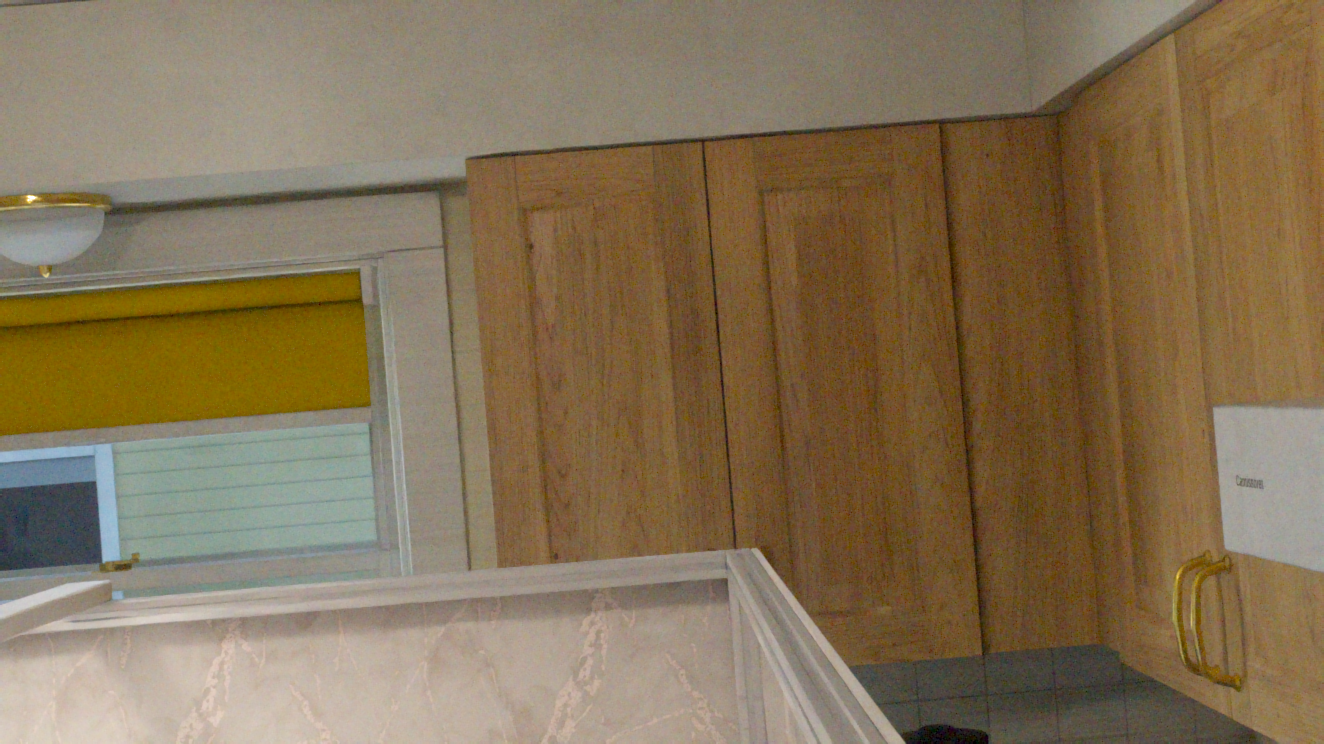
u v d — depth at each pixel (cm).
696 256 299.6
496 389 298.5
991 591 302.0
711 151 299.9
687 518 298.9
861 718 79.2
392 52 296.7
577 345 299.1
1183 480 244.2
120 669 167.0
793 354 300.1
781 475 299.5
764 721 165.4
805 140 300.3
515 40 297.2
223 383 328.9
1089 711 331.7
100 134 295.5
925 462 299.9
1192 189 230.7
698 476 299.1
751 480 299.2
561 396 299.1
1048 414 302.7
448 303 329.3
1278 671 214.7
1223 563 227.8
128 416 328.4
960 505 299.9
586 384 299.0
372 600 165.3
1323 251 192.1
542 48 297.3
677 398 299.2
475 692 167.2
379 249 328.8
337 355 329.4
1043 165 303.3
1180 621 235.0
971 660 331.4
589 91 297.3
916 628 299.5
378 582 165.3
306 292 325.6
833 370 299.9
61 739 166.9
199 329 328.9
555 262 299.2
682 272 299.5
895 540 299.9
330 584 165.4
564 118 297.2
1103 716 331.8
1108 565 294.1
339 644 167.2
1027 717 331.5
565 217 299.9
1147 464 260.0
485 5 297.2
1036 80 294.6
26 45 295.4
